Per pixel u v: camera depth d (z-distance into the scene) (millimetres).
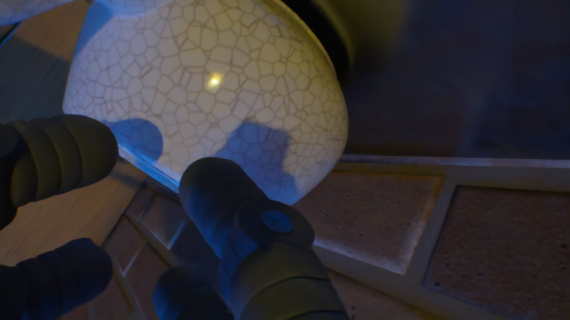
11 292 79
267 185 139
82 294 92
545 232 143
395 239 194
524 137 148
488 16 108
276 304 57
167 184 210
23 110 613
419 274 176
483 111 147
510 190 165
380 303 181
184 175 84
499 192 168
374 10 129
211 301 97
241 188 79
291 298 57
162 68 117
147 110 118
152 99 118
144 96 118
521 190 161
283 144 132
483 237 161
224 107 120
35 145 68
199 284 100
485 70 128
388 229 202
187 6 117
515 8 102
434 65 139
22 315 80
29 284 83
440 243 176
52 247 643
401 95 166
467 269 159
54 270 88
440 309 159
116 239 642
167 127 119
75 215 661
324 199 261
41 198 72
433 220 188
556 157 149
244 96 120
